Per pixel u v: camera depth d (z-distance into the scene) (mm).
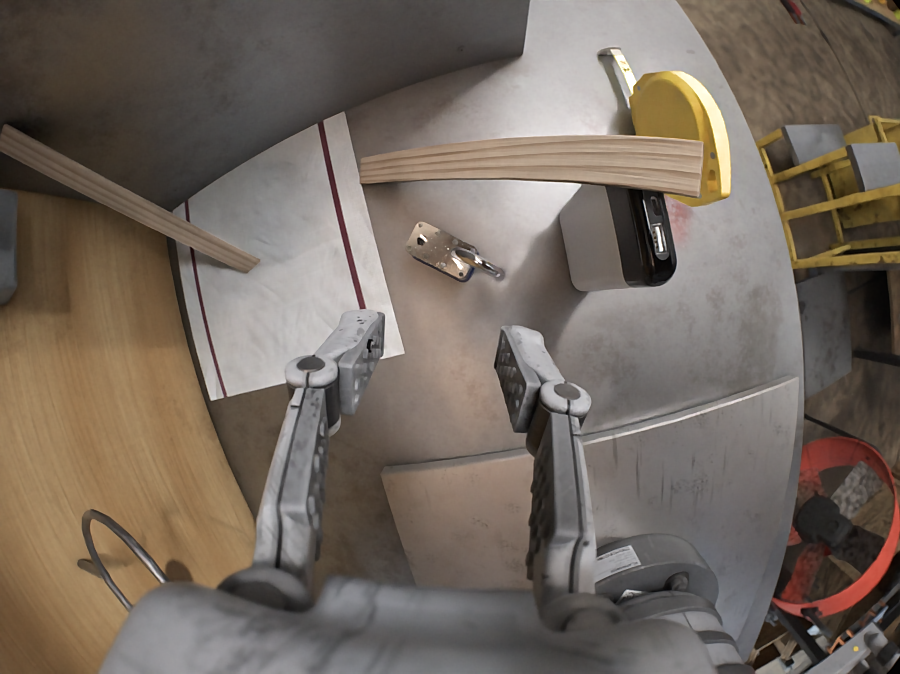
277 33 156
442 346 288
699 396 261
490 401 287
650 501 261
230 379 320
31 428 129
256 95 209
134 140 181
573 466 51
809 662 1020
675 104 169
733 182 235
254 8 128
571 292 269
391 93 270
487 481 278
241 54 161
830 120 786
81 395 183
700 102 148
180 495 253
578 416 68
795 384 228
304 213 291
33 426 131
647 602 197
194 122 203
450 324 285
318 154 283
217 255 268
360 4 156
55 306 170
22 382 130
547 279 271
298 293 299
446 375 290
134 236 269
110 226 237
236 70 173
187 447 284
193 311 319
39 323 153
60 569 108
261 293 305
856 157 437
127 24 88
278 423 318
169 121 186
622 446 260
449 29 202
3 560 67
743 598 254
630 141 119
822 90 765
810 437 981
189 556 231
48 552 106
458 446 295
